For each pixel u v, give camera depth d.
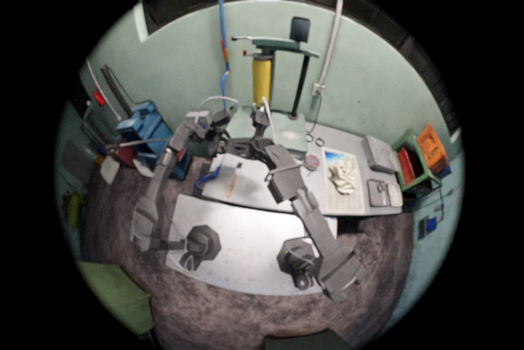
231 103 0.824
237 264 0.503
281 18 0.257
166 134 1.026
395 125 0.551
